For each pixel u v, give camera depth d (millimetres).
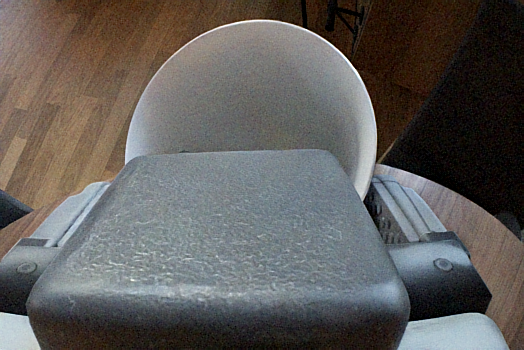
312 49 115
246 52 138
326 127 156
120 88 1345
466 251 61
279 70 143
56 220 106
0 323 57
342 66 106
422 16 712
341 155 152
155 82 147
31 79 1450
